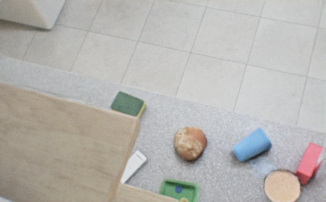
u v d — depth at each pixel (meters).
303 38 2.442
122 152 0.348
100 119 0.363
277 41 2.456
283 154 1.255
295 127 1.284
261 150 1.229
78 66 2.564
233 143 1.289
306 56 2.392
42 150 0.358
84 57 2.586
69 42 2.647
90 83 1.442
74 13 2.736
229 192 1.229
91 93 1.425
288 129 1.284
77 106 0.371
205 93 2.379
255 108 2.303
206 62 2.460
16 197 0.344
